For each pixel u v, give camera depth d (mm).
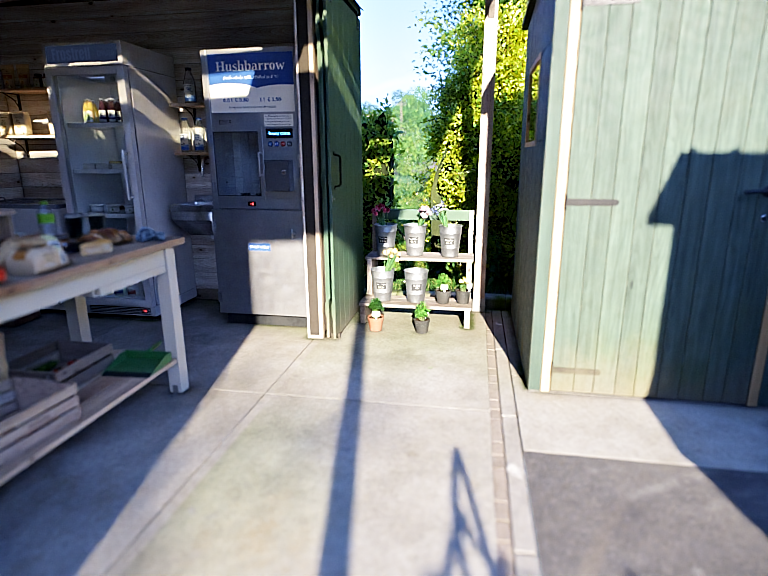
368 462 2063
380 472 1998
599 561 1563
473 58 4621
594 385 2621
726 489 1896
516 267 3691
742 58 2158
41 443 1853
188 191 4214
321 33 2991
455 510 1782
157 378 2849
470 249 3980
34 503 1827
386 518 1745
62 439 1901
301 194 3414
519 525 1717
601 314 2525
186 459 2088
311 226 3270
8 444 1731
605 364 2584
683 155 2288
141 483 1936
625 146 2320
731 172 2272
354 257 3830
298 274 3520
